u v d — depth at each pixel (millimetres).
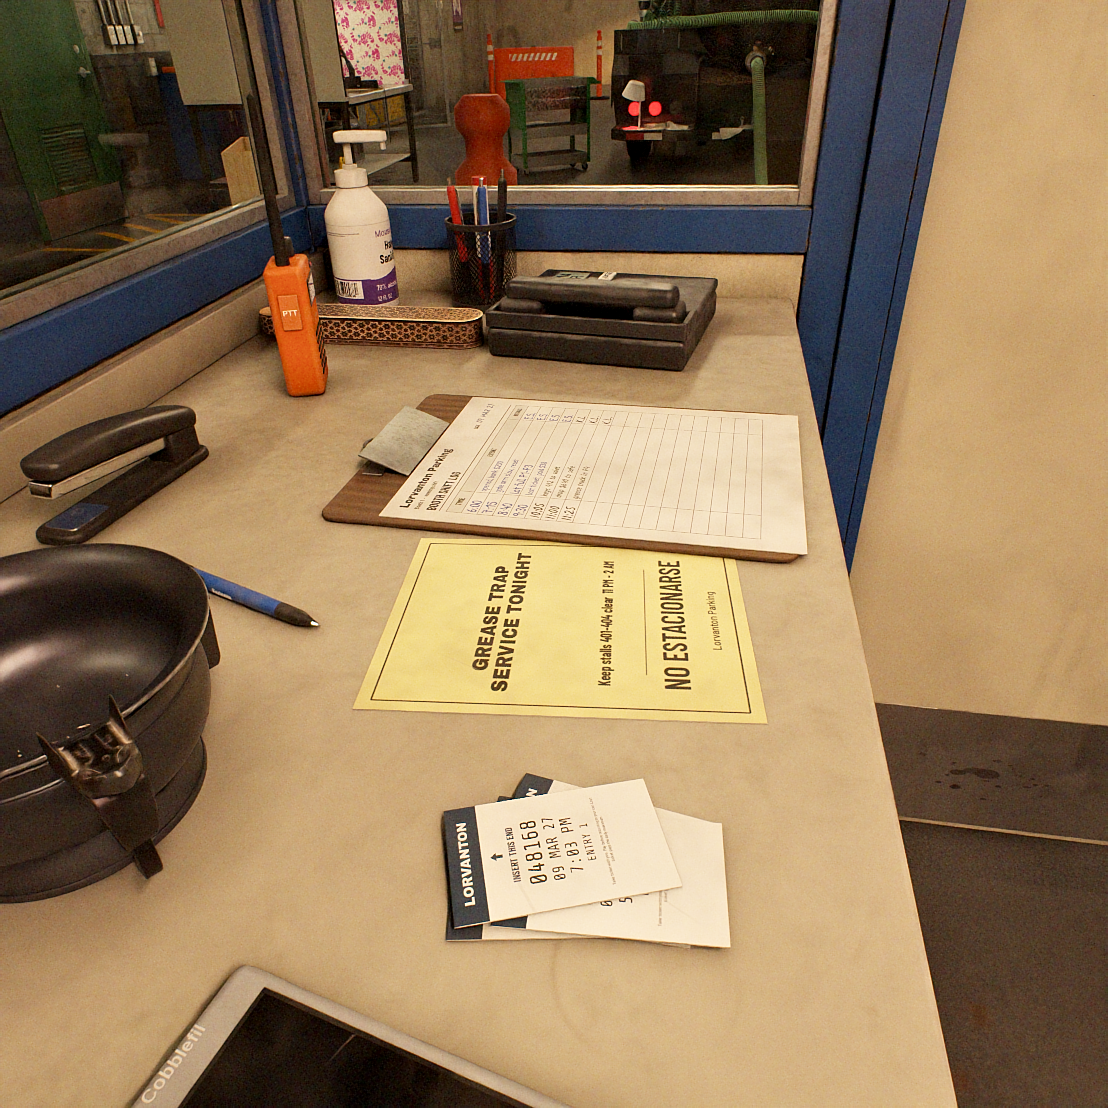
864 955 292
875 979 284
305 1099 236
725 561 506
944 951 1233
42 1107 258
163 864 332
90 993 288
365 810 352
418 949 298
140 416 591
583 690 411
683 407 711
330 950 299
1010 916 1277
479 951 297
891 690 1279
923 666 1244
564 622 459
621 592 481
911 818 1415
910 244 918
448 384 773
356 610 475
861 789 354
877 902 309
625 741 382
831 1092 255
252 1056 247
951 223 922
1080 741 1263
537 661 431
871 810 345
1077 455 1033
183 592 354
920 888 1323
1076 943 1237
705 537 522
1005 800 1353
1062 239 910
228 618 472
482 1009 280
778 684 412
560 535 530
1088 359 971
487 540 534
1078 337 960
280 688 420
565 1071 262
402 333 859
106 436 556
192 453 642
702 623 454
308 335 726
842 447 1058
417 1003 282
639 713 396
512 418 691
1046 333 964
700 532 527
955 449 1058
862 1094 254
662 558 510
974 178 894
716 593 478
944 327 981
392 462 611
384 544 535
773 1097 254
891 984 283
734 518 541
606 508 557
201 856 335
